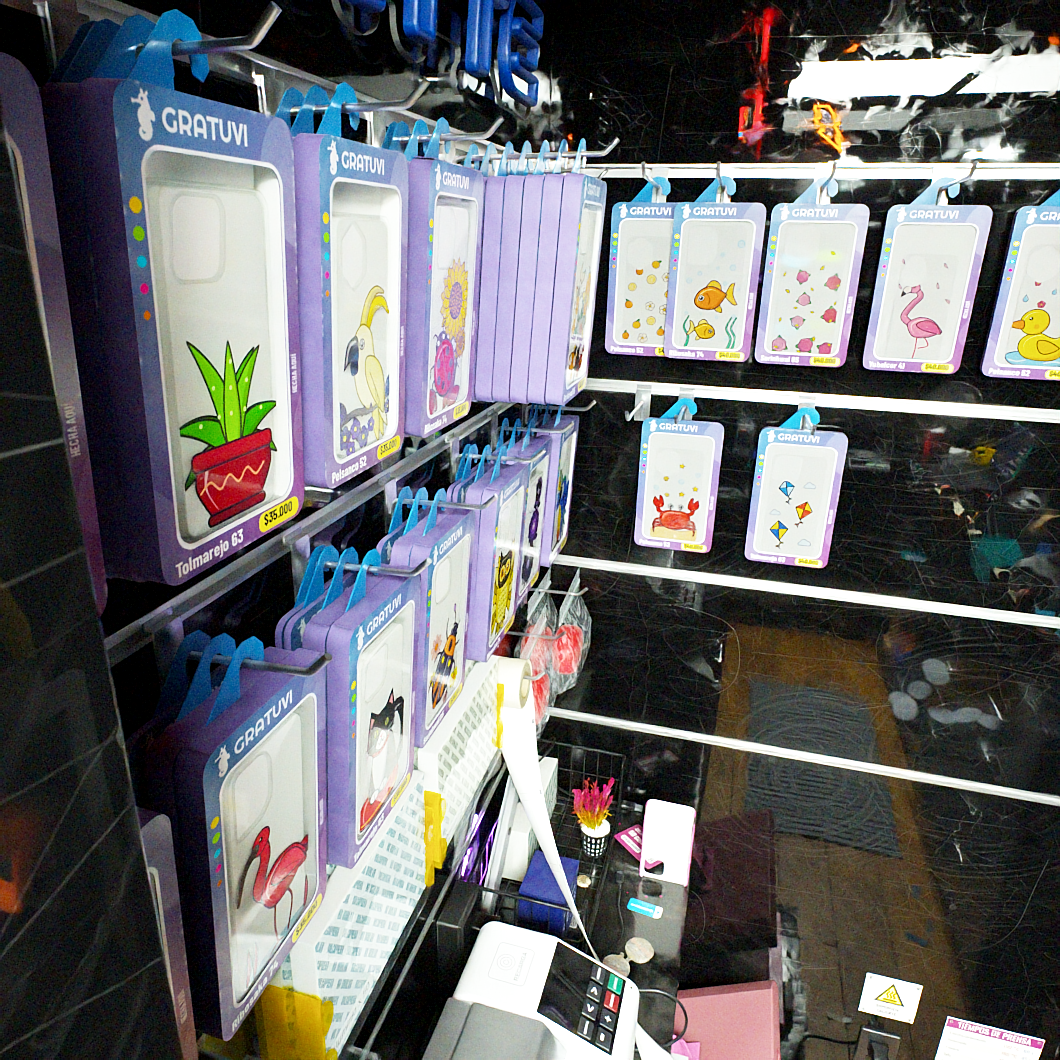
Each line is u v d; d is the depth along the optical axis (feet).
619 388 3.751
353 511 2.053
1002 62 2.931
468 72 2.295
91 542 0.998
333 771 1.751
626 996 2.788
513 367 2.369
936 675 3.783
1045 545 3.454
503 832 3.698
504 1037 2.517
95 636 0.347
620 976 2.849
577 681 4.347
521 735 3.224
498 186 2.205
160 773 1.249
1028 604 3.557
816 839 4.270
